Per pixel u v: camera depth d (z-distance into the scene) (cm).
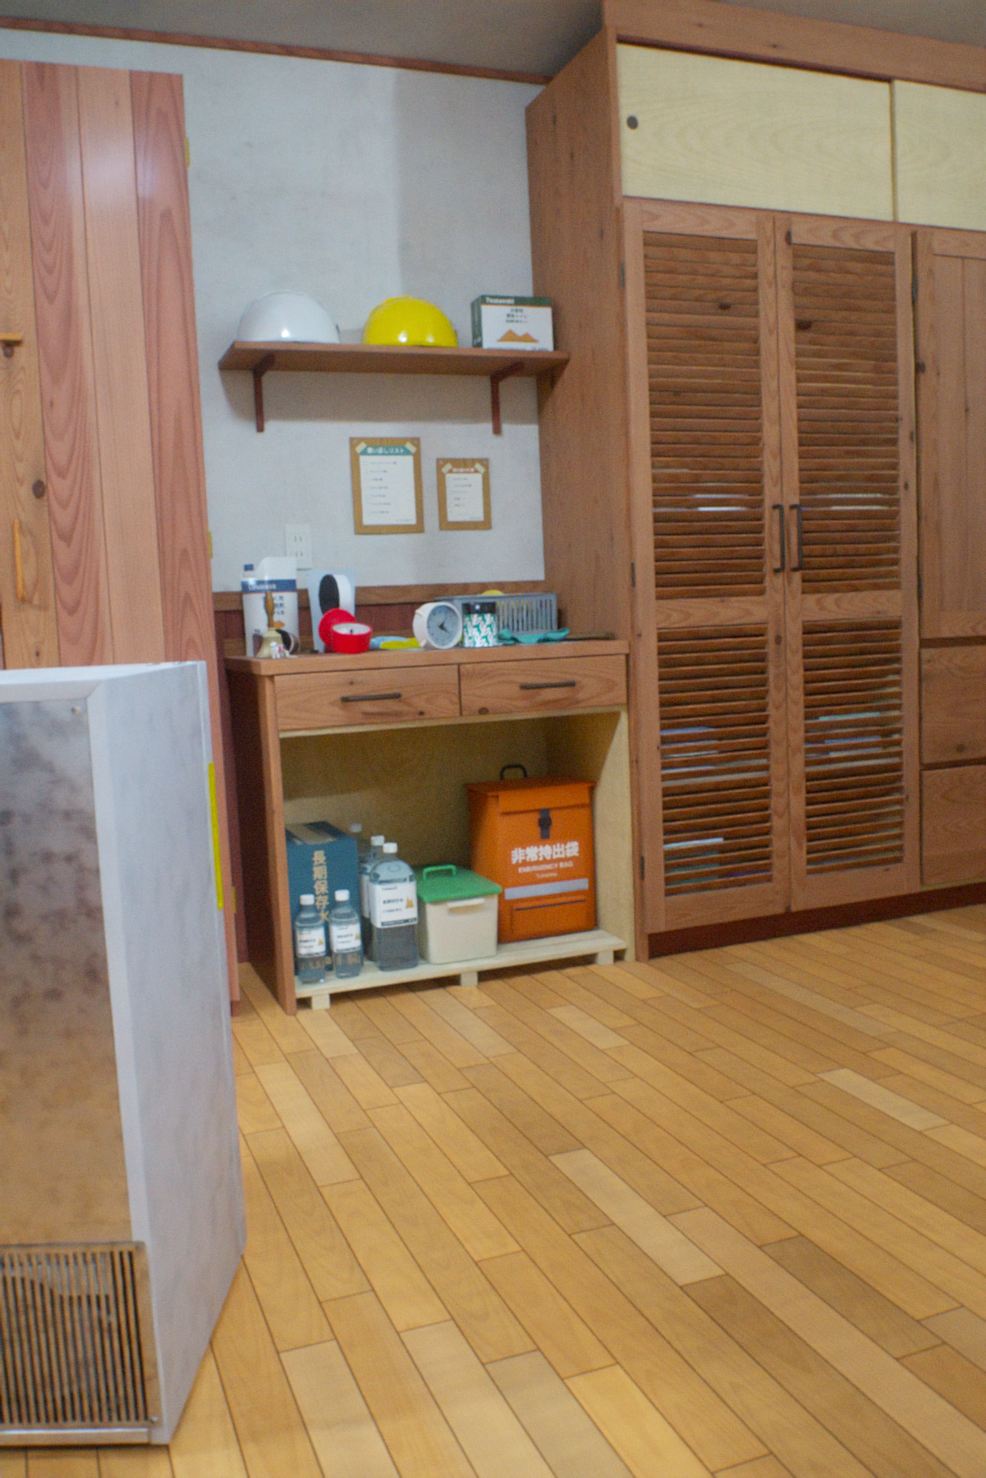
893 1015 266.5
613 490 308.6
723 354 315.7
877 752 333.2
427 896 299.8
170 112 262.9
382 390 334.1
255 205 318.1
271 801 281.5
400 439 336.3
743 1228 178.3
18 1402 137.9
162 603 270.9
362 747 336.7
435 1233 181.1
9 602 259.5
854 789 331.8
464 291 340.0
